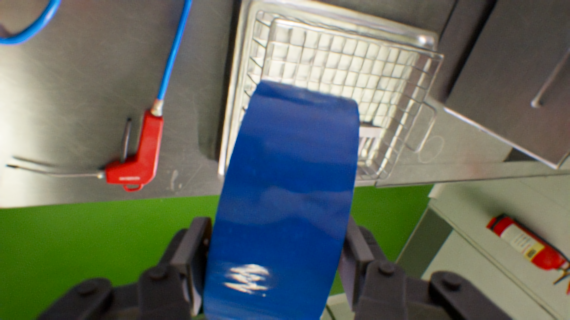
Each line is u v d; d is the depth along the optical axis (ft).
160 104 1.514
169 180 1.831
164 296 0.284
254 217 0.367
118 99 1.478
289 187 0.372
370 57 1.901
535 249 6.042
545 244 6.048
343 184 0.377
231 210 0.367
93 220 5.007
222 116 1.739
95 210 4.923
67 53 1.302
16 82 1.290
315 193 0.372
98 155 1.587
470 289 0.295
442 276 0.313
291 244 0.368
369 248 0.391
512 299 6.916
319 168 0.381
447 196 8.297
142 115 1.563
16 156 1.443
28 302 5.393
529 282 6.610
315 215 0.368
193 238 0.386
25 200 1.569
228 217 0.368
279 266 0.373
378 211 8.078
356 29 1.759
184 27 1.419
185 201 5.513
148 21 1.352
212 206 5.817
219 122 1.752
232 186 0.370
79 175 1.558
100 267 5.581
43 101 1.364
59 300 0.278
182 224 5.774
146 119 1.510
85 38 1.298
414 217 8.986
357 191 7.271
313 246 0.368
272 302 0.394
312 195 0.371
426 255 8.938
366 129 2.130
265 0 1.475
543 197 6.345
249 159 0.378
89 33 1.294
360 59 1.881
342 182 0.377
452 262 8.206
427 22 1.927
